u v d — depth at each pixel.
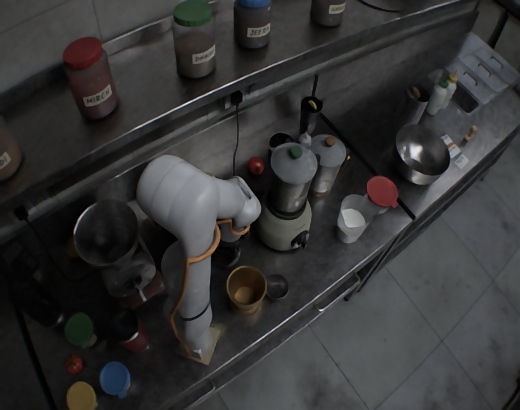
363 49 1.653
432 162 1.520
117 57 0.906
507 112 1.793
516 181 2.670
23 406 0.955
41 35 0.753
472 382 1.884
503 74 1.975
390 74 1.830
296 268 1.271
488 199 2.552
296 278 1.253
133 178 1.288
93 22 0.822
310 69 1.527
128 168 1.244
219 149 1.489
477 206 2.511
